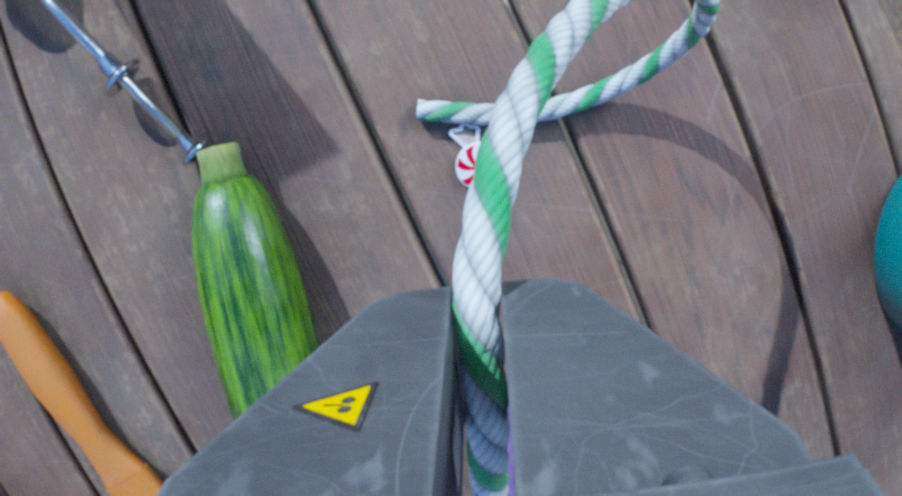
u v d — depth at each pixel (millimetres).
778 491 56
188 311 309
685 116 287
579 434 82
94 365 317
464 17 282
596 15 148
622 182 294
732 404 83
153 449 325
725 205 294
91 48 269
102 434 310
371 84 288
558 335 107
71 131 294
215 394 317
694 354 308
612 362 97
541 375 96
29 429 326
